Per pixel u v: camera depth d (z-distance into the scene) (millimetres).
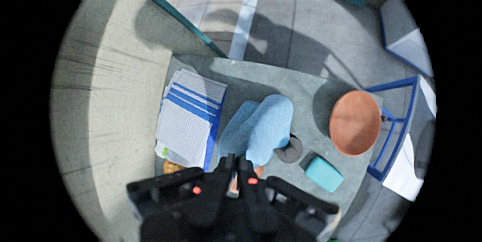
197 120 337
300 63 1018
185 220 52
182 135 348
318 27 976
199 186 97
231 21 1131
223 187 77
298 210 76
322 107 306
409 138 260
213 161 363
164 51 365
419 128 245
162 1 275
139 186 64
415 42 467
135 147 329
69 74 125
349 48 922
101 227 172
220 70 357
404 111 787
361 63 901
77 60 135
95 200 181
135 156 330
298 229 53
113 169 252
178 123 350
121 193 271
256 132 192
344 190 288
